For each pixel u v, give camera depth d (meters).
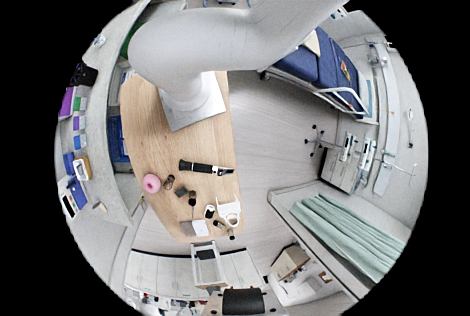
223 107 0.330
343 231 0.607
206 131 0.350
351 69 0.767
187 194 0.387
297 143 1.587
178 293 0.681
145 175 0.314
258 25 0.053
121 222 0.263
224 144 0.381
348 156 1.030
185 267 1.282
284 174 1.671
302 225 0.971
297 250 2.509
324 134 1.774
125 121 0.240
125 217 0.270
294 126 1.485
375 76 0.641
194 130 0.337
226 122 0.362
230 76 1.046
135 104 0.240
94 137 0.160
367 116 1.071
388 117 0.683
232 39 0.061
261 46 0.070
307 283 1.505
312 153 1.724
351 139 0.966
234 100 1.142
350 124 1.562
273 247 2.481
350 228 0.595
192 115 0.308
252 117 1.260
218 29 0.051
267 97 1.244
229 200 0.453
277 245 2.515
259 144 1.385
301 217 0.993
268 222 1.933
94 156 0.172
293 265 2.071
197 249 1.422
